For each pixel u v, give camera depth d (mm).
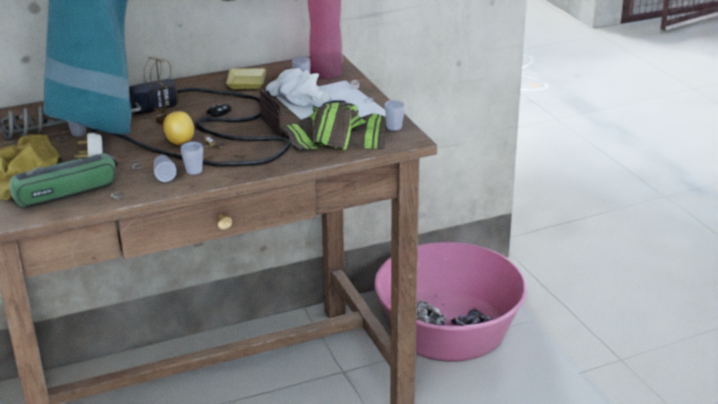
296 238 2883
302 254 2915
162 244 2098
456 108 2885
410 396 2566
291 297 2969
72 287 2690
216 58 2550
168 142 2237
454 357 2769
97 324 2769
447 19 2744
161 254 2745
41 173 2011
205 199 2065
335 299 2924
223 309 2900
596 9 4765
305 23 2596
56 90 2150
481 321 2919
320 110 2257
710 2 5000
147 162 2161
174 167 2081
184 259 2778
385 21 2678
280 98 2417
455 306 2996
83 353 2794
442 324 2896
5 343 2690
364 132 2250
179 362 2555
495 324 2709
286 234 2864
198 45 2517
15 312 2051
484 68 2859
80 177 2031
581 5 4851
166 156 2118
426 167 2938
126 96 2212
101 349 2810
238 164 2141
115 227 2062
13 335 2073
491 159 3012
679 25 4749
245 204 2128
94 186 2055
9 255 1990
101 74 2155
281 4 2549
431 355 2779
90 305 2734
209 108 2352
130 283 2749
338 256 2860
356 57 2694
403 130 2274
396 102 2273
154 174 2118
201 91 2403
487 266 2984
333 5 2602
